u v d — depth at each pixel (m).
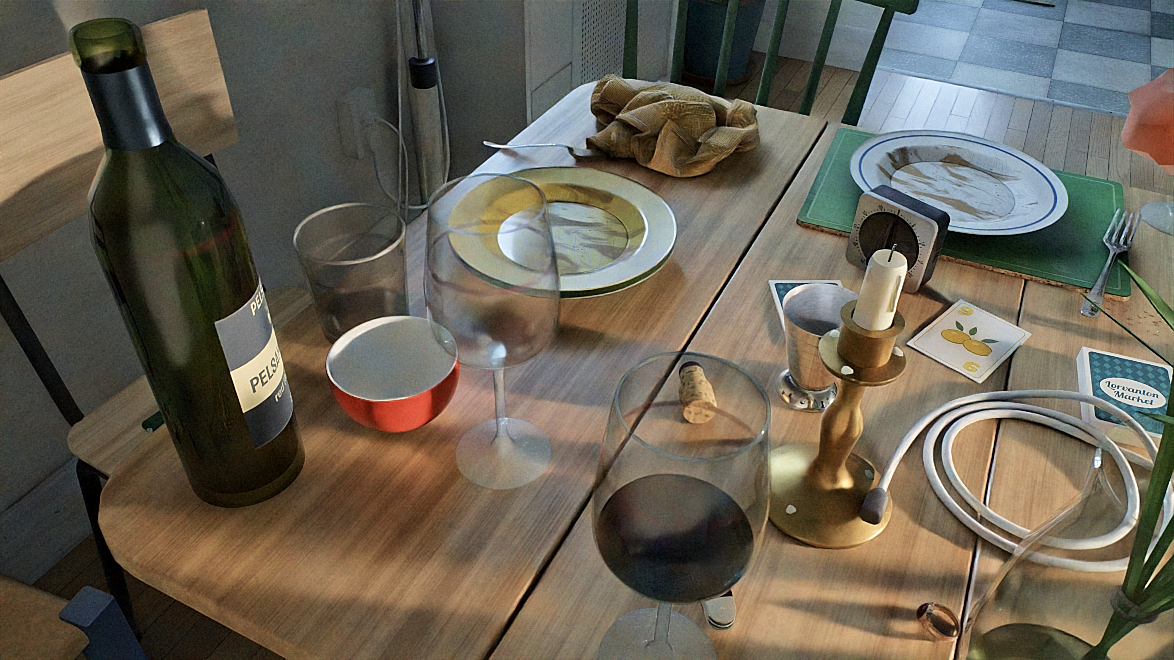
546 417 0.634
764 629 0.505
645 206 0.811
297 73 1.580
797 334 0.602
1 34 1.097
